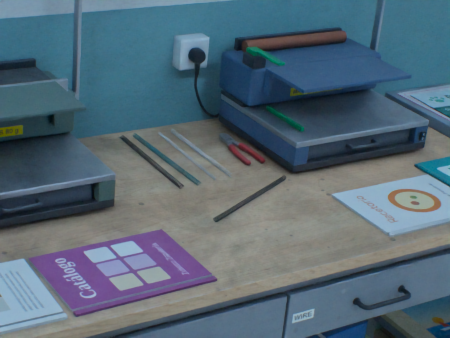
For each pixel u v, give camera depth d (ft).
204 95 8.725
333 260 6.724
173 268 6.412
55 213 6.830
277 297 6.691
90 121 8.221
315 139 7.837
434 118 9.326
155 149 8.115
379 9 8.904
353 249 6.887
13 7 7.458
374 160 8.305
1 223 6.636
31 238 6.633
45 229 6.760
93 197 7.034
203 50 8.354
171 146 8.198
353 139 8.122
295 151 7.773
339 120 8.246
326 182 7.833
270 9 8.719
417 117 8.468
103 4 7.843
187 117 8.726
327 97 8.715
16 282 6.092
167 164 7.874
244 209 7.289
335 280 6.960
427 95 9.813
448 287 7.626
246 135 8.335
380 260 6.957
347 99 8.714
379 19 8.925
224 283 6.334
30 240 6.608
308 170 8.008
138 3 8.004
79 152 7.224
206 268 6.482
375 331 11.338
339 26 9.215
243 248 6.764
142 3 8.023
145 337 6.186
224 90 8.549
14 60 7.494
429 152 8.564
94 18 7.851
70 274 6.236
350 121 8.248
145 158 7.896
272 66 8.229
